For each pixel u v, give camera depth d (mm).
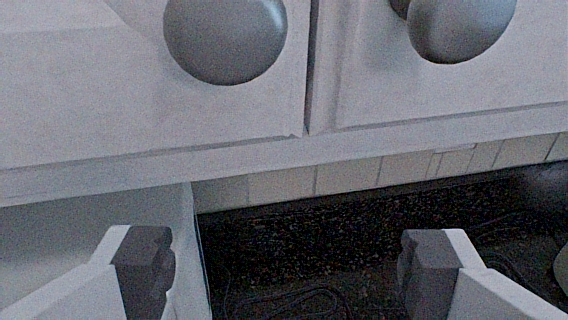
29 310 83
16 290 285
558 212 797
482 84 164
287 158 194
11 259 303
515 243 740
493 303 90
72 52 122
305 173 633
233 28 98
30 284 289
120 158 159
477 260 99
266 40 102
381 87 154
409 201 704
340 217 691
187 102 141
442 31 111
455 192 715
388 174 675
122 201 347
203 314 460
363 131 194
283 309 633
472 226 767
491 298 90
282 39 105
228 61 103
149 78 132
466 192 722
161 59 129
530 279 686
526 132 245
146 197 351
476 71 159
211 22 96
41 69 123
